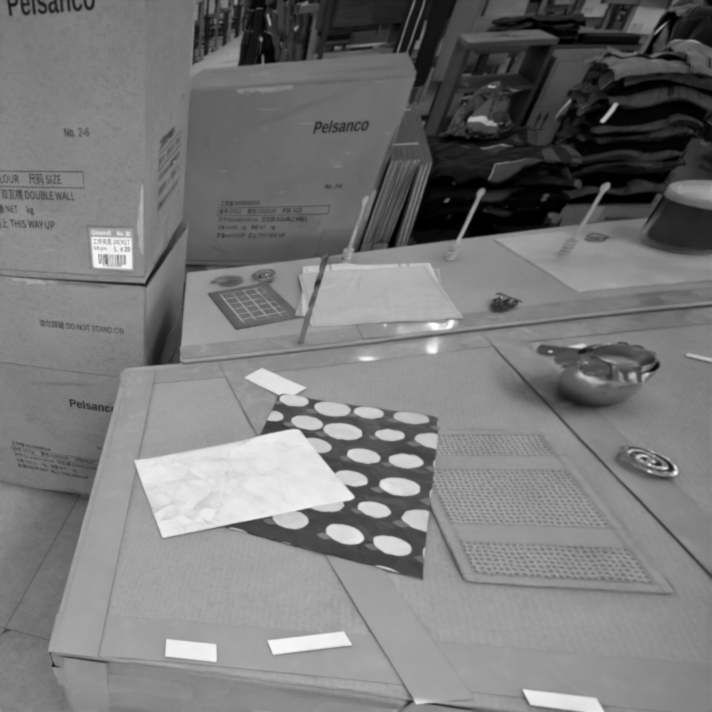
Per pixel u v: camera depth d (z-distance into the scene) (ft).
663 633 1.422
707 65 5.164
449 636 1.447
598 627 1.444
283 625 1.501
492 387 2.287
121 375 2.644
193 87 4.294
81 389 3.765
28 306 3.390
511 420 2.114
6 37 2.428
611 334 2.504
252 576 1.640
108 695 1.700
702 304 2.604
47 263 3.142
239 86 4.157
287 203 4.592
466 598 1.532
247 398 2.393
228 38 34.188
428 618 1.491
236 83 4.243
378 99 3.968
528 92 7.141
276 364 2.594
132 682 1.571
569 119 6.500
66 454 4.379
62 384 3.791
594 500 1.761
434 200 5.602
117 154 2.623
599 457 1.913
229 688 1.483
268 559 1.687
